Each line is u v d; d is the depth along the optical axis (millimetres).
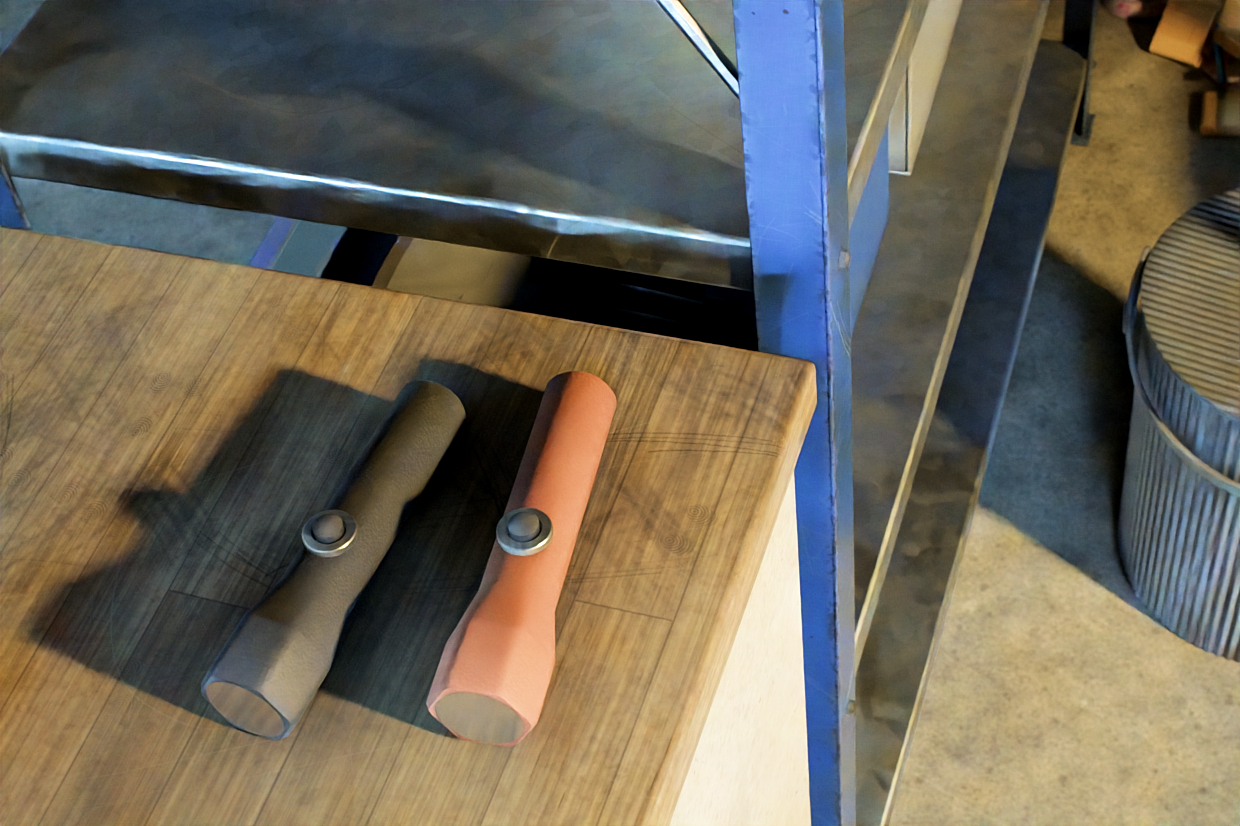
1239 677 1773
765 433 828
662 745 733
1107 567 1872
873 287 1431
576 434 799
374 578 799
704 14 1022
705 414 839
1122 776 1720
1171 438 1613
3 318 925
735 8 796
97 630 796
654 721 740
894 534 1306
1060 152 2090
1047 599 1855
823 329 929
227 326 905
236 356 891
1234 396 1554
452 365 873
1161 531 1735
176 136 1002
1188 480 1649
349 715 756
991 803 1718
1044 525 1913
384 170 966
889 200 1490
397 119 991
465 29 1035
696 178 938
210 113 1011
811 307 920
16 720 770
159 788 742
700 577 782
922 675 1674
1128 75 2344
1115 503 1921
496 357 874
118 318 916
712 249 917
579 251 948
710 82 984
